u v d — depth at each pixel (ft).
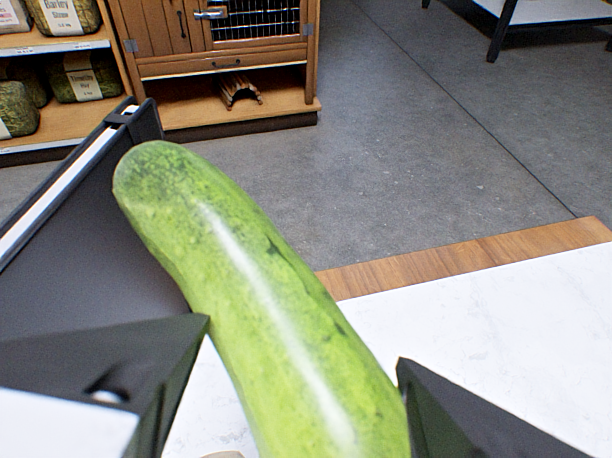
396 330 1.434
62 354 0.250
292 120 6.439
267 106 6.261
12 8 5.024
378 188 5.551
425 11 10.324
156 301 1.071
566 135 6.485
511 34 9.333
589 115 6.912
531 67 8.163
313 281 0.433
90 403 0.204
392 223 5.089
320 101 7.159
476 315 1.479
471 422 0.291
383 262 1.658
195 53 5.338
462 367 1.341
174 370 0.266
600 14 8.094
